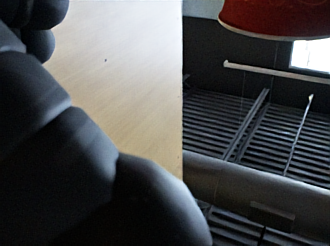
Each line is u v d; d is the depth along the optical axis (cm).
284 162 525.3
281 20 18.3
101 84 89.9
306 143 564.9
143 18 101.1
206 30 670.5
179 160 152.3
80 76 81.9
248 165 519.9
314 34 18.3
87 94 85.7
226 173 347.8
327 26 18.4
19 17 7.2
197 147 565.8
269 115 641.0
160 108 124.1
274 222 321.8
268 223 326.6
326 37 18.4
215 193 347.0
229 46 664.5
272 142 571.3
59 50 74.1
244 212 342.1
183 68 732.1
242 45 652.2
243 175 343.3
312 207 312.8
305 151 551.6
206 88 729.5
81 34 79.1
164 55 118.0
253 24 19.1
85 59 82.2
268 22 18.6
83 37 79.9
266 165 522.8
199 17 664.7
